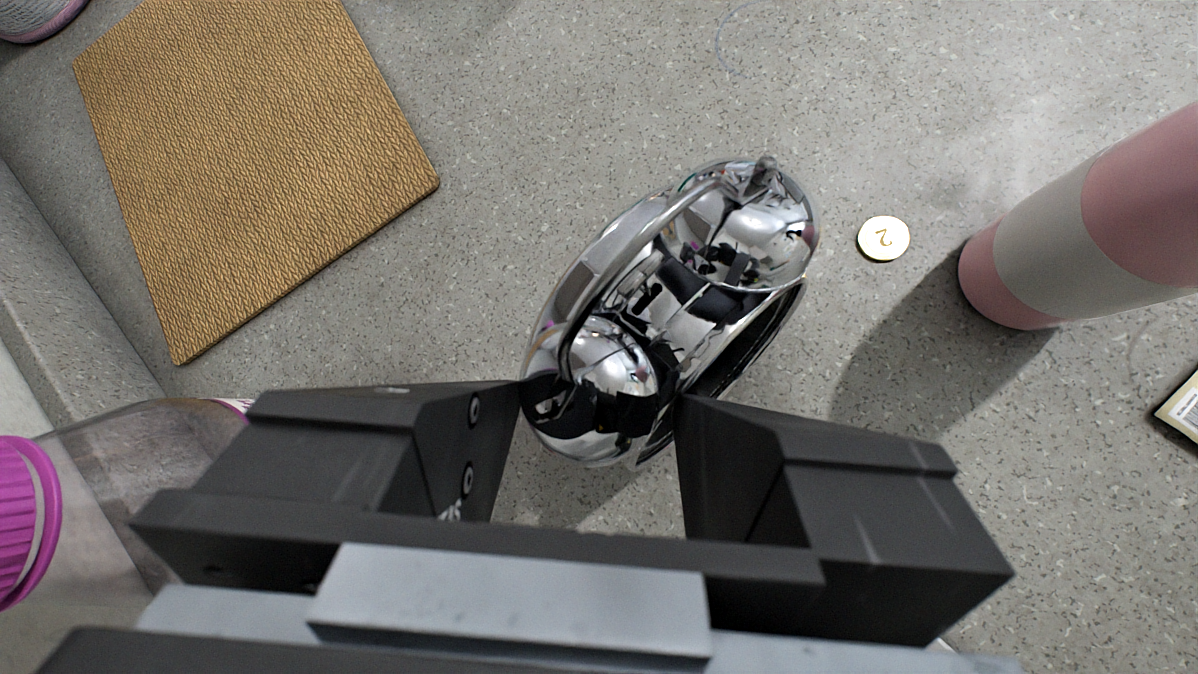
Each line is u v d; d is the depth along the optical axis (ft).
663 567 0.167
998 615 0.713
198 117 1.201
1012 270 0.650
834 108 0.870
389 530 0.173
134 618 0.780
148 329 1.162
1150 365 0.714
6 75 1.424
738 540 0.274
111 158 1.250
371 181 1.056
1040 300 0.639
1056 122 0.787
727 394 0.842
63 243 1.270
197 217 1.155
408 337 1.000
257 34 1.196
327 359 1.036
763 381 0.832
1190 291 0.509
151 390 1.092
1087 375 0.730
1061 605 0.698
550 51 1.020
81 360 1.018
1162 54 0.767
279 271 1.078
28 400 0.937
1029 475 0.728
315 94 1.127
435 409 0.251
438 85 1.072
